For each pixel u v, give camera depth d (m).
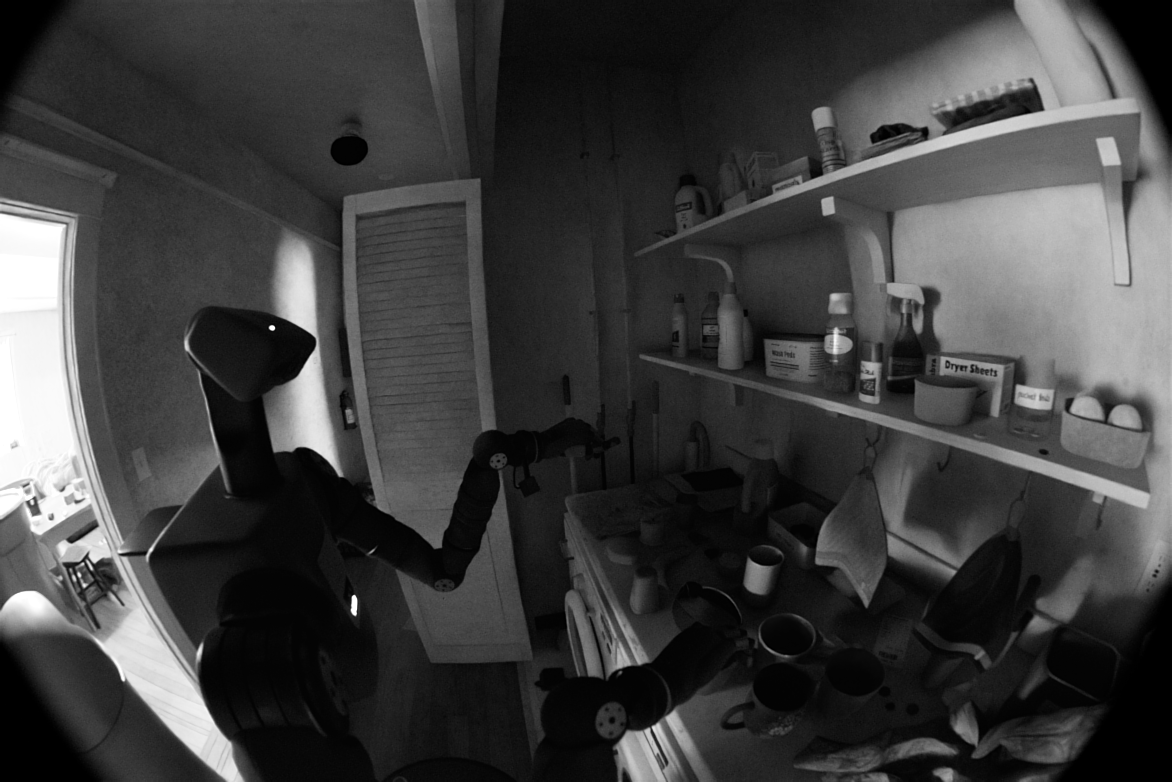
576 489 1.455
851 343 0.602
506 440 0.614
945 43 0.313
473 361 1.190
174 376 0.961
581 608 0.992
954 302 0.501
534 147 1.319
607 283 1.453
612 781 0.160
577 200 1.385
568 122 1.334
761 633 0.500
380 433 1.172
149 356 0.813
